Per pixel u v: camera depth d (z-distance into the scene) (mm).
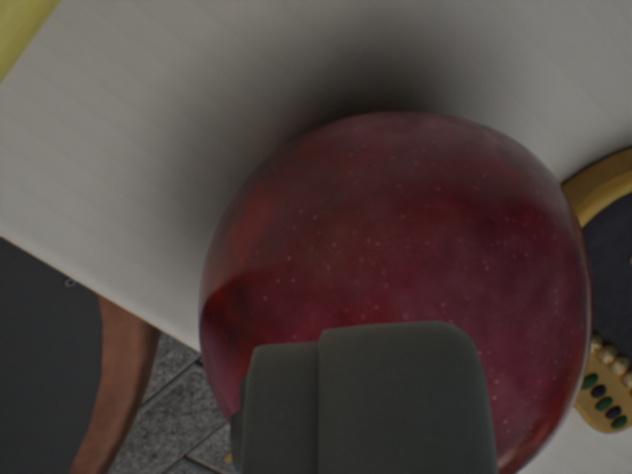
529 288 213
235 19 225
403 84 249
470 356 68
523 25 250
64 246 243
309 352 69
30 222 237
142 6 216
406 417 63
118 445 821
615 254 292
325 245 211
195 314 268
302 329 211
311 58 237
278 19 228
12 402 752
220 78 232
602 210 281
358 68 242
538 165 229
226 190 249
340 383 65
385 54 242
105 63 221
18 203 233
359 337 68
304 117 245
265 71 235
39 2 155
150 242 251
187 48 225
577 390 231
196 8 221
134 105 229
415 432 63
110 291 255
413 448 62
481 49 250
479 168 217
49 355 739
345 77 242
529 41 253
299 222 214
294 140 232
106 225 244
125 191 240
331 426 63
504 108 263
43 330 725
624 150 283
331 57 238
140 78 225
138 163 237
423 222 209
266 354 69
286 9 228
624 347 317
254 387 66
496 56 253
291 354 69
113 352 759
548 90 264
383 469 61
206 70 230
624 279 299
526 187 220
